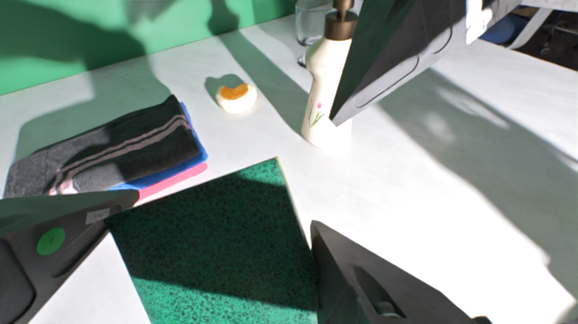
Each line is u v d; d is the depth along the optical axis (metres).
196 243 0.077
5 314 0.052
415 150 0.288
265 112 0.356
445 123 0.316
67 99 0.416
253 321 0.080
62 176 0.233
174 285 0.078
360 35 0.086
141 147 0.255
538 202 0.233
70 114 0.385
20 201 0.064
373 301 0.057
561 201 0.232
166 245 0.077
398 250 0.211
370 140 0.304
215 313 0.079
